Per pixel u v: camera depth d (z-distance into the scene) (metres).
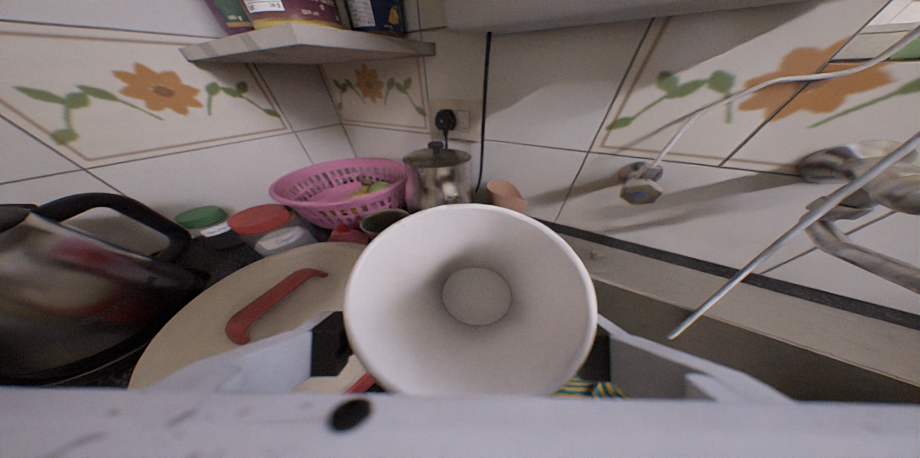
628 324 0.360
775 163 0.248
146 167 0.358
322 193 0.567
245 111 0.426
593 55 0.262
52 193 0.302
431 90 0.397
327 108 0.546
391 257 0.096
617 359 0.062
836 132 0.215
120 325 0.232
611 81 0.270
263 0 0.218
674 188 0.313
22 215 0.195
